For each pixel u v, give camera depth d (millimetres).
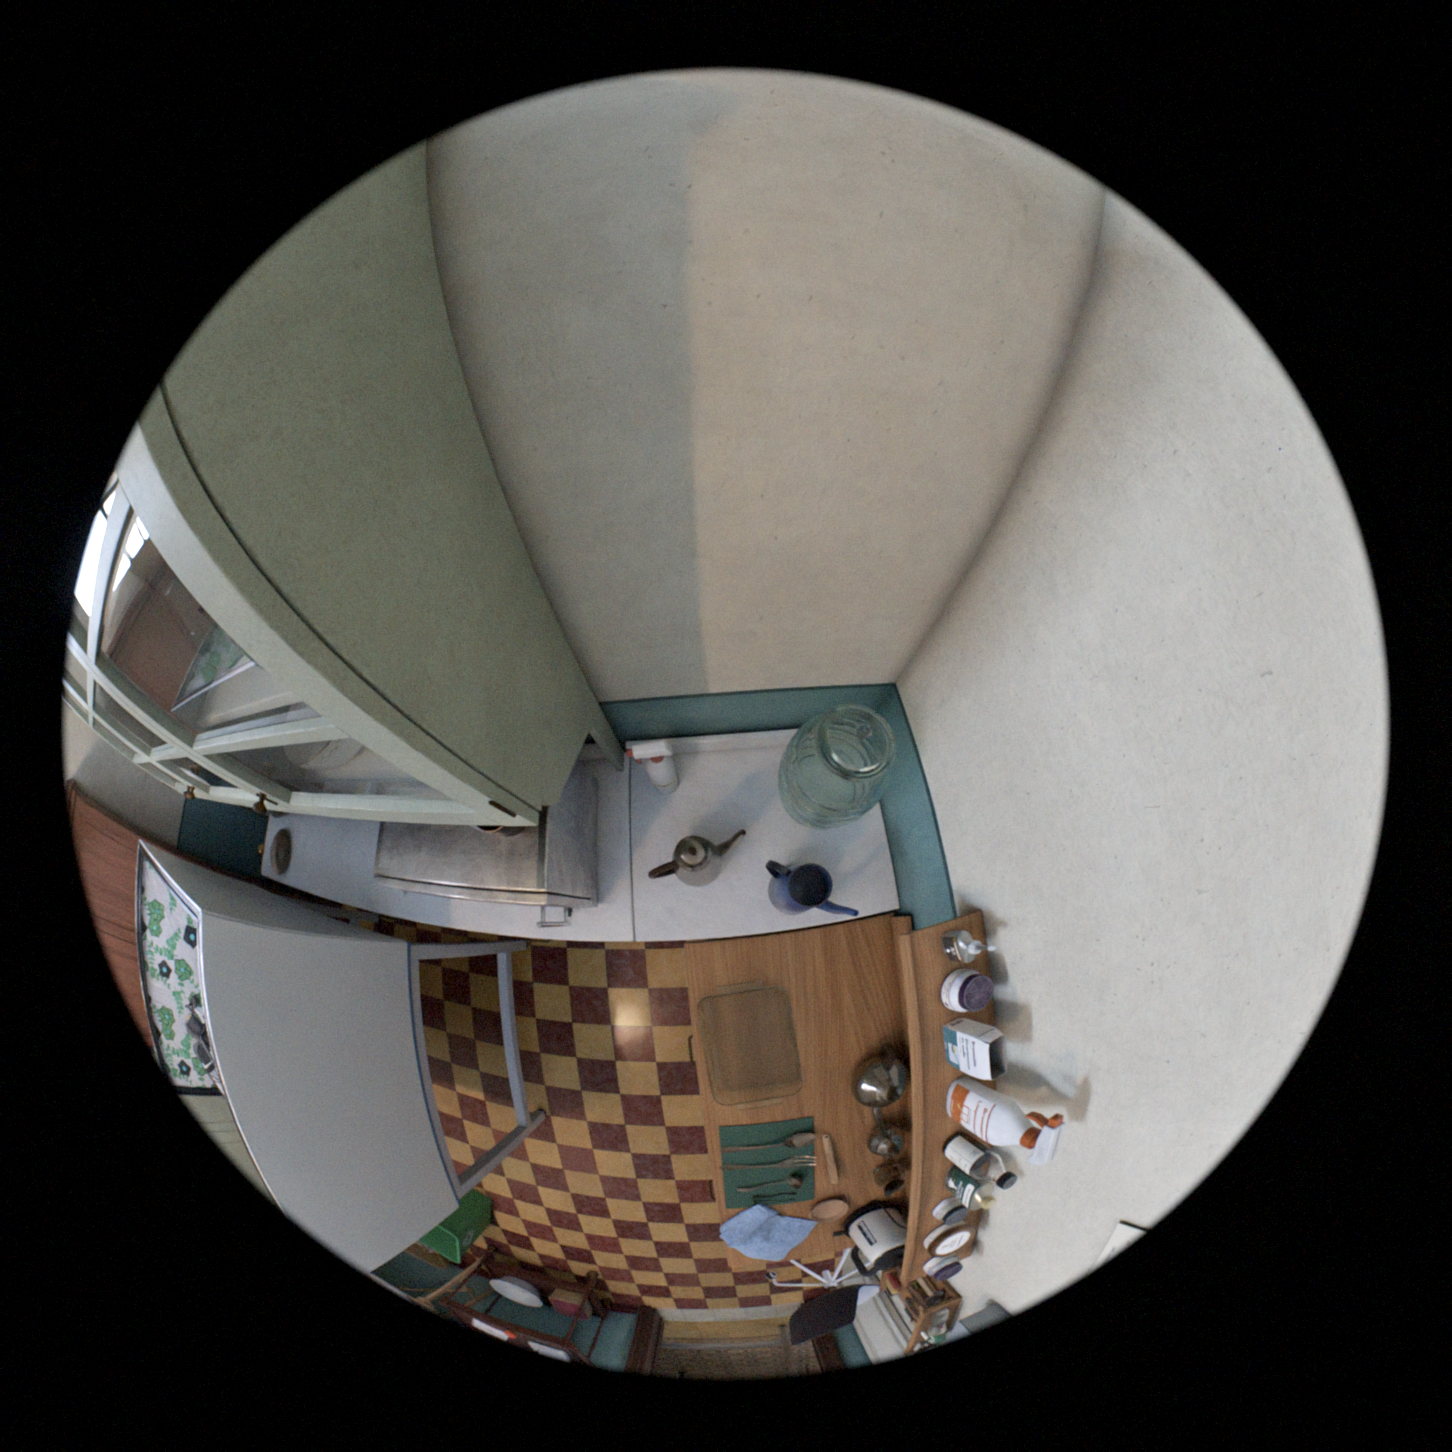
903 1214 354
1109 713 299
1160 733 225
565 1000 1399
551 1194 759
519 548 421
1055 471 297
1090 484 251
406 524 205
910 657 779
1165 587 194
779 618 646
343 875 798
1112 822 290
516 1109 924
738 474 400
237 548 63
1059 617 364
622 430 331
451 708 288
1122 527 229
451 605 284
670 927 836
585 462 359
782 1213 413
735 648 712
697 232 135
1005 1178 155
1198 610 158
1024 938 417
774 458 382
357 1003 469
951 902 638
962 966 490
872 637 710
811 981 788
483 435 293
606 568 510
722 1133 574
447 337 164
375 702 192
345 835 864
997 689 514
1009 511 408
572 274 157
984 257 109
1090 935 291
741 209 111
